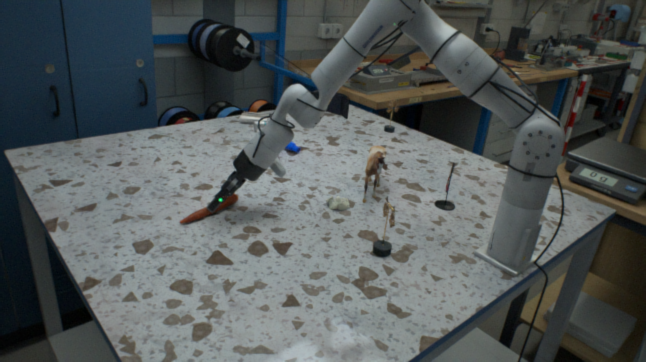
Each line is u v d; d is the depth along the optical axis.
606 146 1.770
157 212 1.128
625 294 2.140
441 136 3.610
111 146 1.463
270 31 2.651
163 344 0.754
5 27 1.414
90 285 0.865
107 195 1.179
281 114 1.070
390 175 1.466
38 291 1.527
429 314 0.885
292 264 0.989
